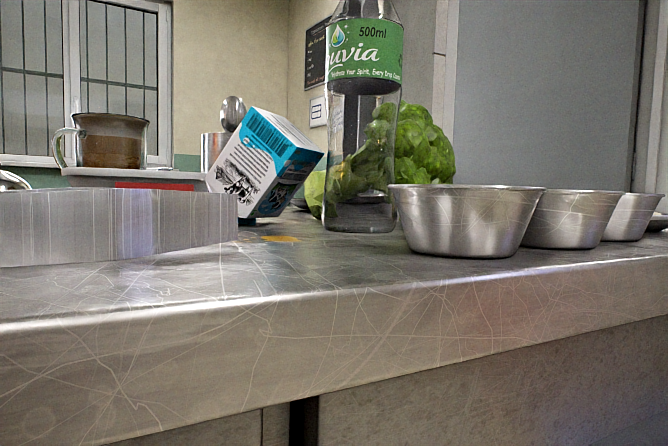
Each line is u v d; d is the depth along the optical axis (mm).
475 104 2103
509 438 246
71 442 126
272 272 194
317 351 164
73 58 3232
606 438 296
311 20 3632
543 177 1827
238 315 148
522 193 239
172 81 3580
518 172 1922
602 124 1631
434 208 246
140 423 135
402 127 482
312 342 163
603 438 296
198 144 3672
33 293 145
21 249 188
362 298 172
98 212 206
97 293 147
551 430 266
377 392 197
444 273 203
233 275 184
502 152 1986
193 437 157
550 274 231
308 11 3671
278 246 285
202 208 245
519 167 1917
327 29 394
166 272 187
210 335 144
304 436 194
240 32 3769
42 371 121
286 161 405
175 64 3532
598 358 285
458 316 200
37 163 3097
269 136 410
